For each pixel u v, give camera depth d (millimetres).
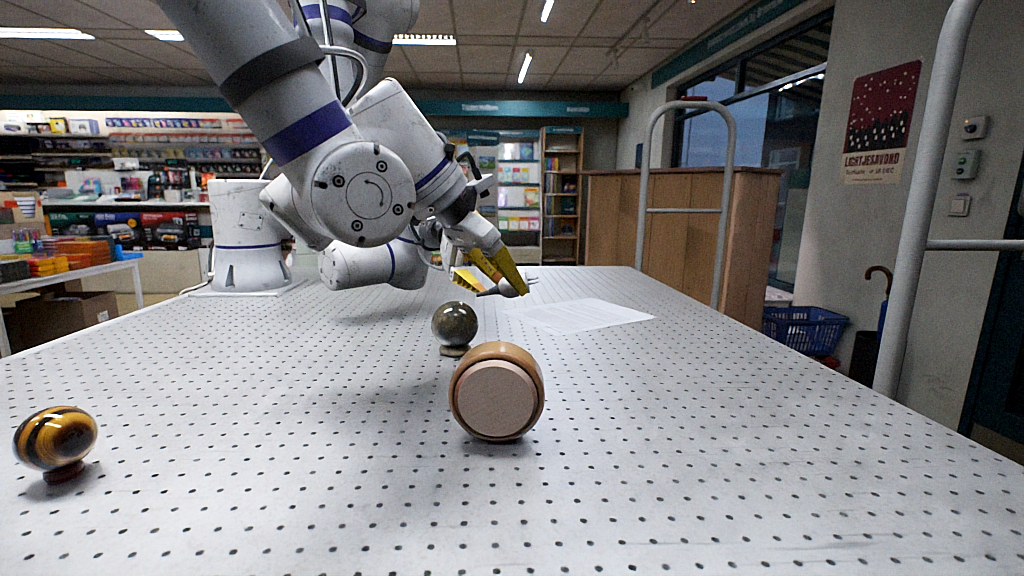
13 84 6726
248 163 6835
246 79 394
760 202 2268
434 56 5268
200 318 992
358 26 1009
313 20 878
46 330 3456
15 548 358
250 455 484
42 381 666
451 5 3795
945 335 2156
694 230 2236
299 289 1283
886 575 336
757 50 3813
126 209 5377
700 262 2236
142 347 812
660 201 2342
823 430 540
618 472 458
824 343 2704
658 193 2344
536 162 7132
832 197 2841
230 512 398
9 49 5078
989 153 1967
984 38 1985
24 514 399
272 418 562
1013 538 373
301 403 601
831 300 2852
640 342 849
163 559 348
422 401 609
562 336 882
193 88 6830
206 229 5460
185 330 908
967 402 2056
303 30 414
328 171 413
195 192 5163
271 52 393
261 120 415
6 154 6613
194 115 6844
